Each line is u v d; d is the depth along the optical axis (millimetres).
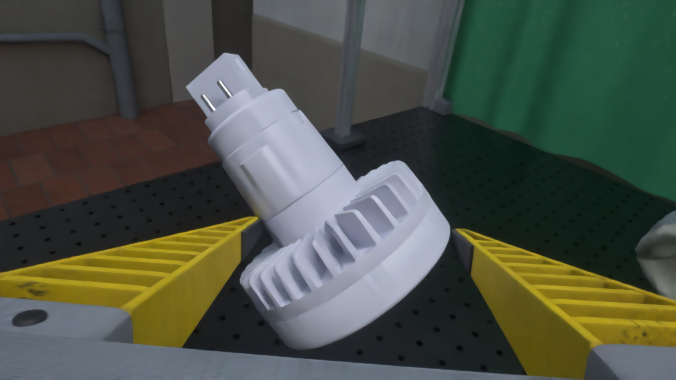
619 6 613
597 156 710
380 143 716
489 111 830
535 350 79
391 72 1291
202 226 483
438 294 421
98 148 2113
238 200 534
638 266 485
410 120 818
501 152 726
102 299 76
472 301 416
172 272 85
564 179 659
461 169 658
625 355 58
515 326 90
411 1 1170
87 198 510
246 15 3000
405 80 1260
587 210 588
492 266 107
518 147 751
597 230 543
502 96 790
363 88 1400
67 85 2251
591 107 690
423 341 369
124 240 450
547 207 582
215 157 2133
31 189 1759
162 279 80
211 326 364
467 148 728
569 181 654
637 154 652
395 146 710
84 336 58
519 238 517
